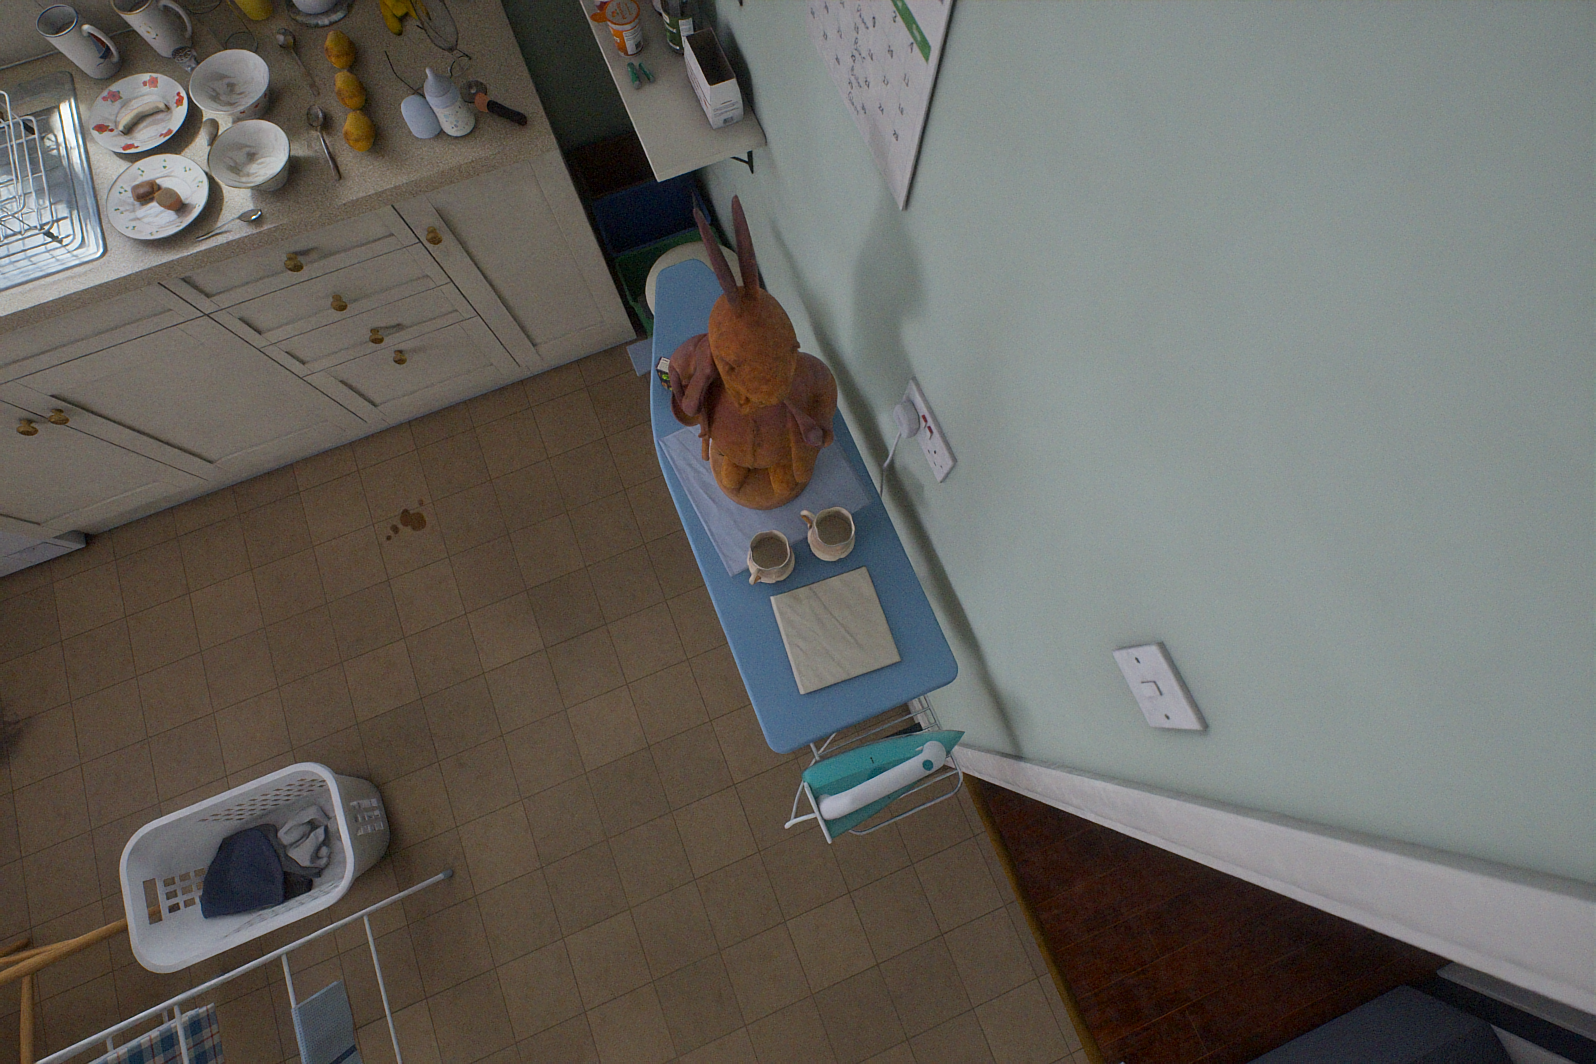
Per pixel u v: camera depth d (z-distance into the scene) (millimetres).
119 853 1869
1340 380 360
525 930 1822
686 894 1842
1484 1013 1620
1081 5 429
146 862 1663
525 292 1768
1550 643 312
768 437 922
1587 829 328
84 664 1991
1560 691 316
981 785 1906
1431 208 292
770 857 1863
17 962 1652
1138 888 1842
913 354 926
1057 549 741
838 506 1181
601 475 2126
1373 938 1812
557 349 2032
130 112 1322
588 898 1840
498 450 2146
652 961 1803
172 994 1788
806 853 1865
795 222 1228
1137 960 1801
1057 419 641
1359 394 353
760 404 811
